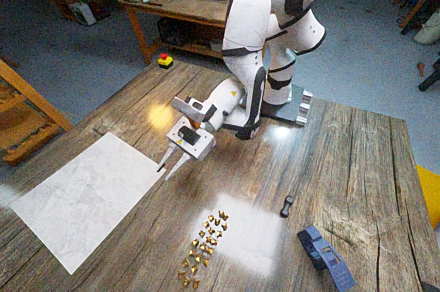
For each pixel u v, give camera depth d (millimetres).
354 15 3693
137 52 2841
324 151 836
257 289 543
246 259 587
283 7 447
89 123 941
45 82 2374
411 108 2081
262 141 871
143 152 834
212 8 1816
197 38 2566
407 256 598
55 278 565
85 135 894
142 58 2735
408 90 2271
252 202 697
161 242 616
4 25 3319
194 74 1198
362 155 823
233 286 547
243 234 631
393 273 571
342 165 792
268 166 790
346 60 2698
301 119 922
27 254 604
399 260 591
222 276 561
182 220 658
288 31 658
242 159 812
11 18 3501
